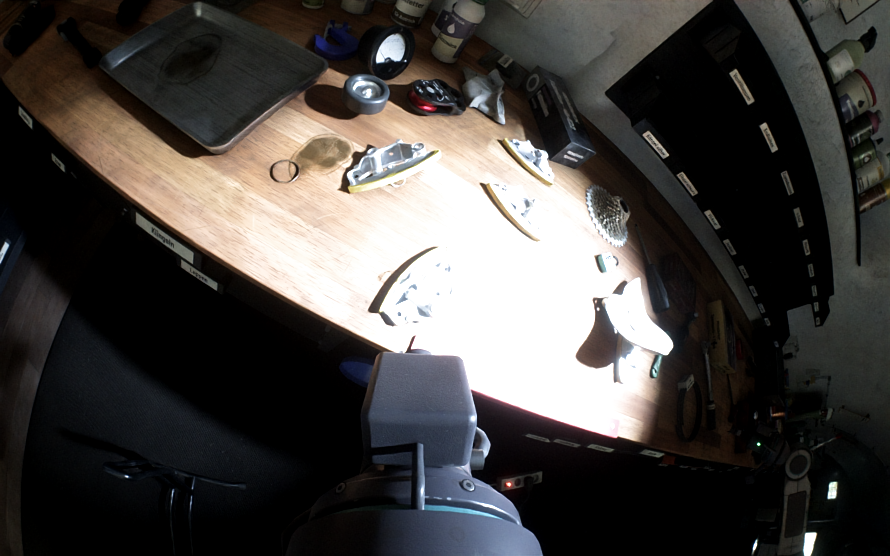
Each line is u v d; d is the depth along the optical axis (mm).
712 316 668
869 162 245
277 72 335
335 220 312
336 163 333
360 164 337
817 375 1015
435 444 75
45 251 550
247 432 807
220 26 312
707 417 543
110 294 696
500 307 367
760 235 644
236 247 258
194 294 866
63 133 169
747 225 577
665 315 552
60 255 595
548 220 459
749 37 293
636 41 463
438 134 417
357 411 998
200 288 883
